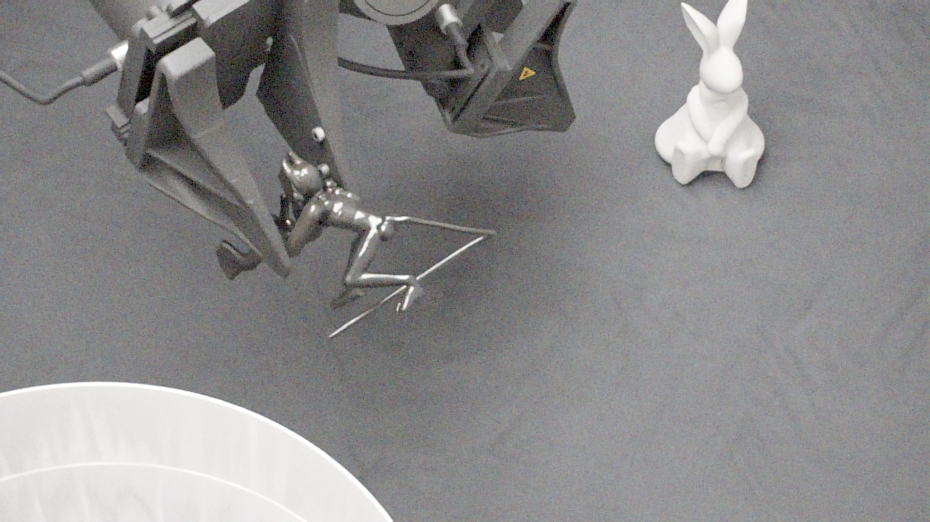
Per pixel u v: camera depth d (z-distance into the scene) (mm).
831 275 1243
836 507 1149
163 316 1227
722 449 1172
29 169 1294
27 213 1273
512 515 1147
